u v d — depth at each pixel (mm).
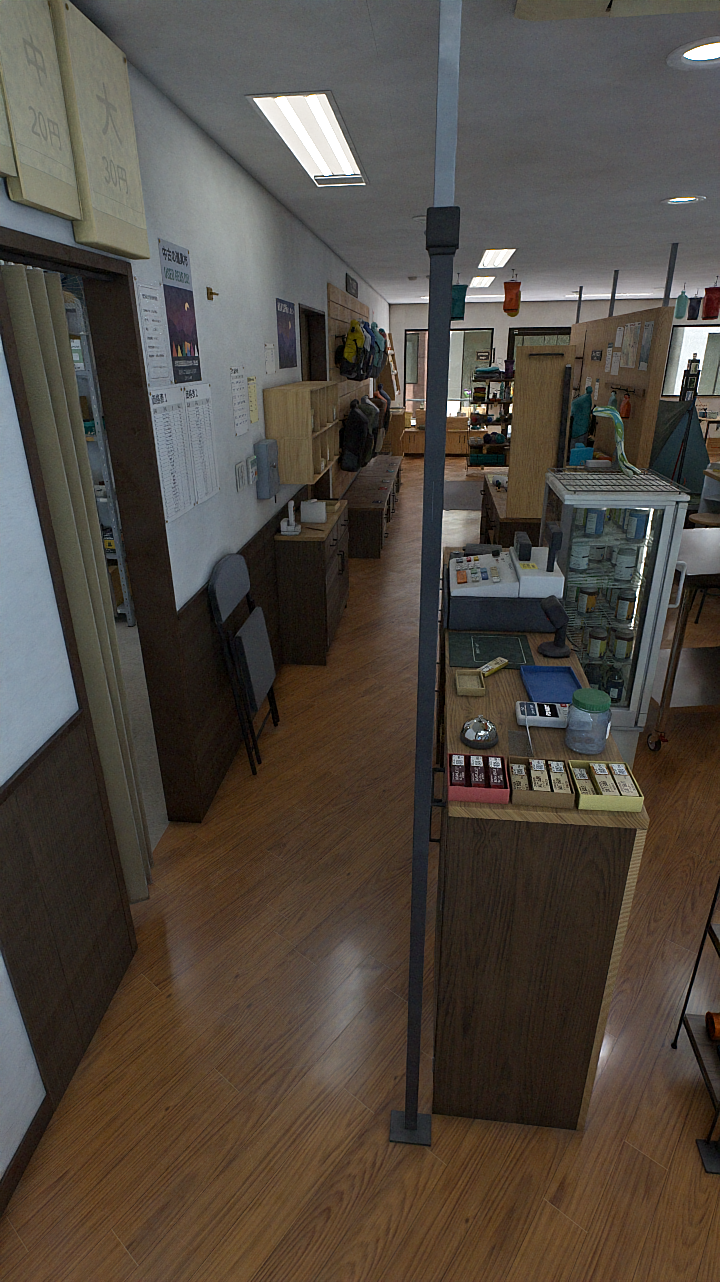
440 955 1436
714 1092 1539
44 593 1537
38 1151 1566
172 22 1633
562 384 3523
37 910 1540
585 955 1364
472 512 7697
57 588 1573
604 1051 1773
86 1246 1398
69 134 1500
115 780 1929
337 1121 1620
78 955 1732
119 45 1751
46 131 1399
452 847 1290
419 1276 1347
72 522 1618
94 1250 1392
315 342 5154
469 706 1603
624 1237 1402
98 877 1825
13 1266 1369
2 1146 1455
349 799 2785
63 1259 1379
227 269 2759
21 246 1392
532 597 1983
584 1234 1407
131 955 2054
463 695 1654
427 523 982
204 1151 1562
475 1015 1474
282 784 2887
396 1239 1403
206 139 2465
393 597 5067
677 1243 1391
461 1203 1461
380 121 2354
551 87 2068
